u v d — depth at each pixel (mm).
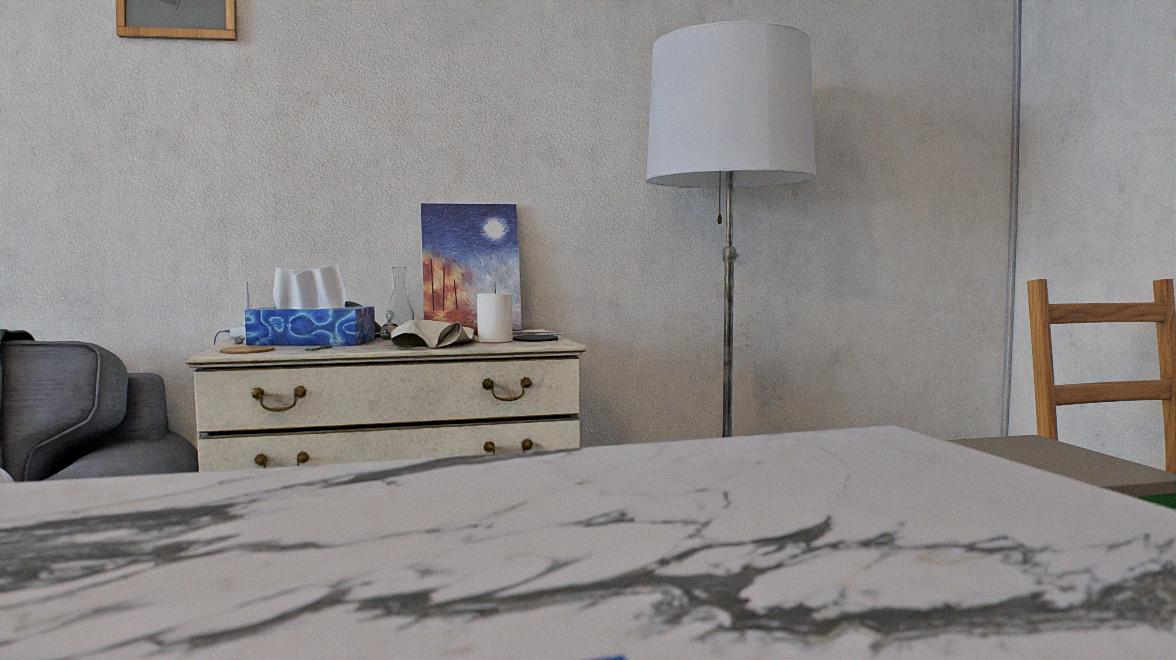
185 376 1828
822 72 2159
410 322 1586
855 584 325
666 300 2105
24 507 429
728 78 1661
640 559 357
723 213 2123
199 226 1808
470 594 319
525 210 1992
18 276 1721
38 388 1477
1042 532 383
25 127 1698
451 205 1925
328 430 1478
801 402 2231
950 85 2264
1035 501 434
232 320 1844
